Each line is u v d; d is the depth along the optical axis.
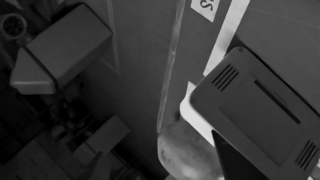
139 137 4.356
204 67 0.306
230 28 0.237
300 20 0.185
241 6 0.213
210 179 0.362
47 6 2.548
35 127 6.543
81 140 6.525
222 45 0.260
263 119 0.220
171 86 0.397
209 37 0.266
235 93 0.223
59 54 2.225
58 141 6.102
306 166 0.214
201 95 0.217
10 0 2.039
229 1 0.218
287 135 0.219
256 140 0.213
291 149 0.216
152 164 5.087
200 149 0.365
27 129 6.510
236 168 0.102
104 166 0.133
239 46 0.245
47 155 6.327
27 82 2.113
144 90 2.814
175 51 0.328
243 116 0.218
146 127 3.683
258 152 0.210
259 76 0.231
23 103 6.786
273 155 0.211
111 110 4.470
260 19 0.209
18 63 2.128
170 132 0.398
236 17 0.224
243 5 0.211
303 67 0.209
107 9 2.189
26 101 6.583
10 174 6.090
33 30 4.246
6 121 6.563
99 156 0.131
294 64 0.214
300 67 0.212
